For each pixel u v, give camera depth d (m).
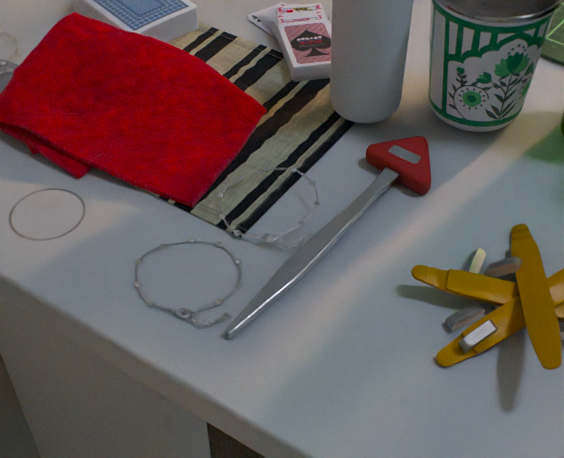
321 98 0.606
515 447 0.418
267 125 0.587
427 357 0.455
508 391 0.440
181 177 0.546
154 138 0.565
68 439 0.736
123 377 0.590
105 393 0.626
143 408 0.602
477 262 0.492
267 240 0.507
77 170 0.552
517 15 0.574
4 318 0.651
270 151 0.568
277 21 0.663
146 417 0.609
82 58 0.591
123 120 0.571
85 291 0.489
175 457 0.630
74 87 0.585
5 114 0.574
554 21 0.665
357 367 0.452
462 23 0.517
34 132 0.562
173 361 0.456
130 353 0.461
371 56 0.540
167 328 0.471
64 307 0.481
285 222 0.525
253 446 0.442
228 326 0.465
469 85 0.546
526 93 0.568
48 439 0.768
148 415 0.605
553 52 0.637
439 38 0.540
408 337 0.464
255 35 0.663
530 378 0.446
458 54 0.534
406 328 0.469
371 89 0.558
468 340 0.449
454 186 0.545
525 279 0.472
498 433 0.424
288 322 0.472
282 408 0.435
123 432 0.652
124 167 0.549
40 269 0.501
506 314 0.462
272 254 0.507
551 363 0.413
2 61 0.637
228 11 0.686
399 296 0.484
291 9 0.669
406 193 0.541
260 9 0.688
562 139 0.575
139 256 0.507
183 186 0.540
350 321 0.472
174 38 0.657
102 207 0.536
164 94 0.582
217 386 0.444
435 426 0.427
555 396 0.438
